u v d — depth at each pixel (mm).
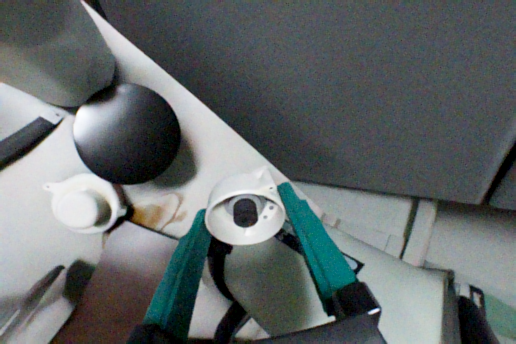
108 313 120
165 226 180
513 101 80
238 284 159
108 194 128
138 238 152
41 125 108
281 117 238
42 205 115
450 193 162
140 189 164
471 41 70
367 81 123
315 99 174
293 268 127
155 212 173
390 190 238
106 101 98
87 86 107
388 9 75
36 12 66
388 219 250
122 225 149
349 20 91
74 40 75
